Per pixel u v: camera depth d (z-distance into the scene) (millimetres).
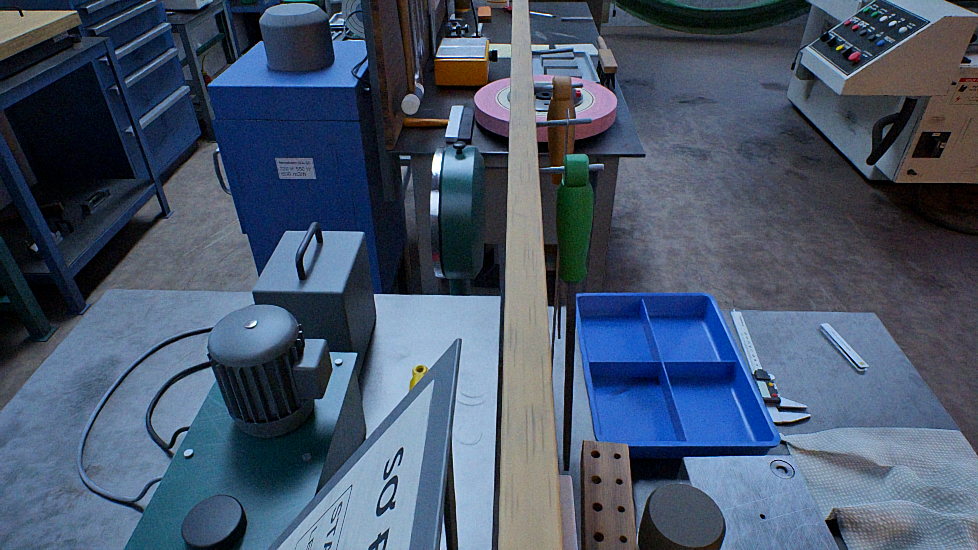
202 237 2746
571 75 1765
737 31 5349
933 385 1981
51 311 2335
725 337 935
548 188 1588
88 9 2503
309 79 1409
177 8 3373
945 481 760
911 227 2749
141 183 2781
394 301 1038
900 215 2834
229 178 1521
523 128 360
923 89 2265
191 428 652
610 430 834
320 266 843
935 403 870
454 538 364
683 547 483
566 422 614
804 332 994
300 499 582
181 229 2803
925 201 2935
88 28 2549
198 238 2740
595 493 707
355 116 1409
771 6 4847
